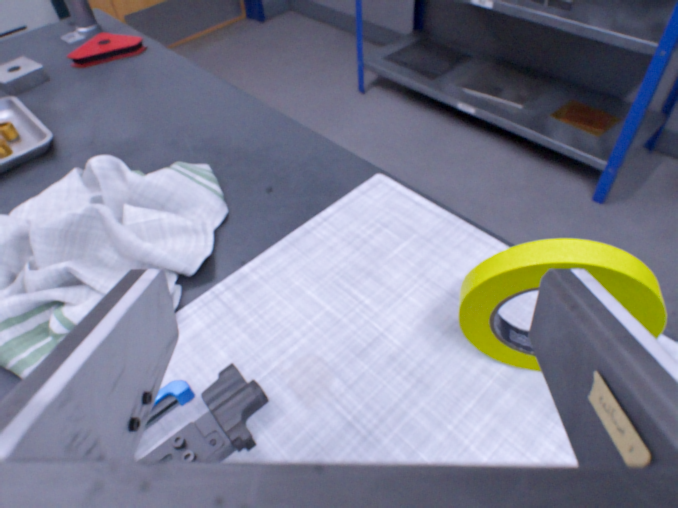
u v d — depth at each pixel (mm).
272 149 580
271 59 2596
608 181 1631
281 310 415
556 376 97
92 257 437
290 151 575
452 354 377
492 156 1921
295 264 450
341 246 462
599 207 1692
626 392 72
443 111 2159
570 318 91
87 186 525
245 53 2663
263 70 2518
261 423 349
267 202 515
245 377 374
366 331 396
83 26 822
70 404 72
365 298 419
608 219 1651
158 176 476
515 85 1954
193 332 405
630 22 1411
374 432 339
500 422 339
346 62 2524
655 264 1508
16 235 440
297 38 2752
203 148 589
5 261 424
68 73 746
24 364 373
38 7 913
